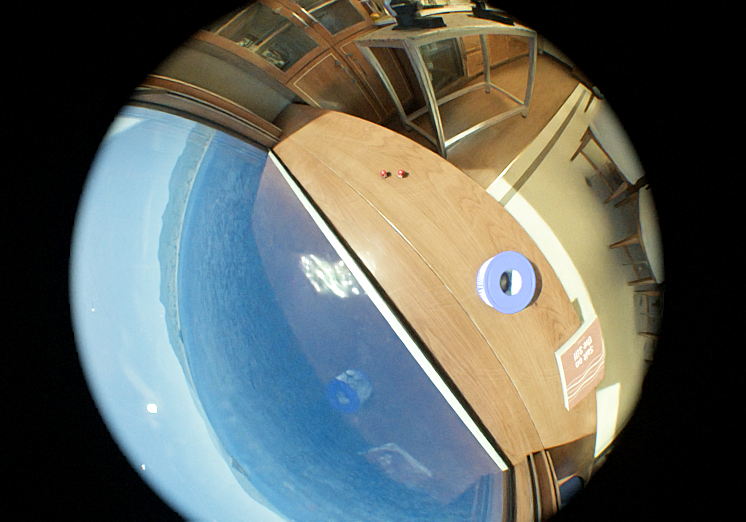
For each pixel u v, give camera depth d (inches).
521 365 9.91
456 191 13.08
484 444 10.20
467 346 12.62
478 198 12.15
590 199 14.73
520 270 8.39
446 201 13.57
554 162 20.37
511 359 10.50
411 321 15.10
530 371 9.33
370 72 23.37
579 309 19.64
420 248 14.80
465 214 12.82
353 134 18.50
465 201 12.75
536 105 16.75
